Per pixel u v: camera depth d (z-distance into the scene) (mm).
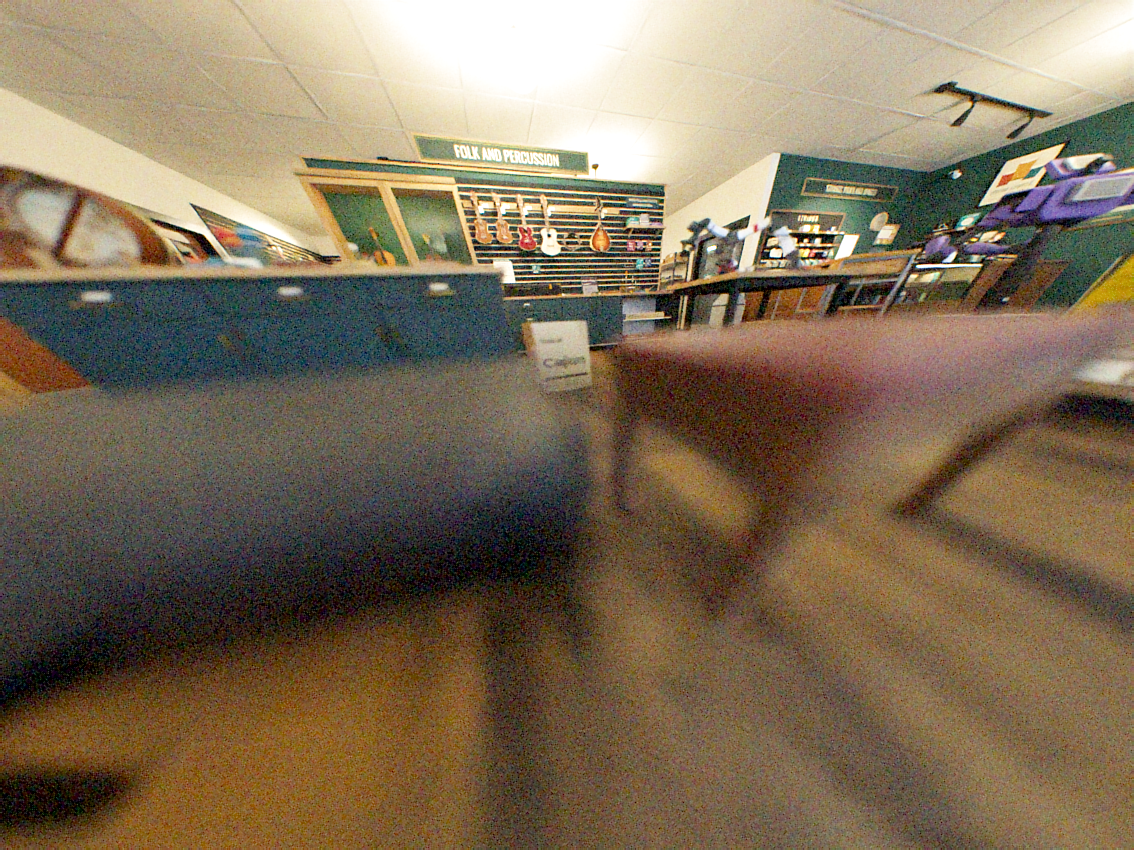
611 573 444
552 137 2767
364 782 253
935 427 226
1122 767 236
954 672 302
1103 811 217
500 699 304
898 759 248
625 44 1865
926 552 446
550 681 316
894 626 348
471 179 2502
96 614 87
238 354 1022
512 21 1527
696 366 244
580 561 157
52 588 78
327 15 1586
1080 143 3043
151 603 90
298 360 1117
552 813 231
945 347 161
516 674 324
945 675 300
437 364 1292
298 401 209
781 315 4275
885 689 292
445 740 276
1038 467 642
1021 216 2126
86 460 120
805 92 2388
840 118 2753
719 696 295
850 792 232
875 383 138
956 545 455
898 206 4236
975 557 433
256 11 1545
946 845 207
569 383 1606
